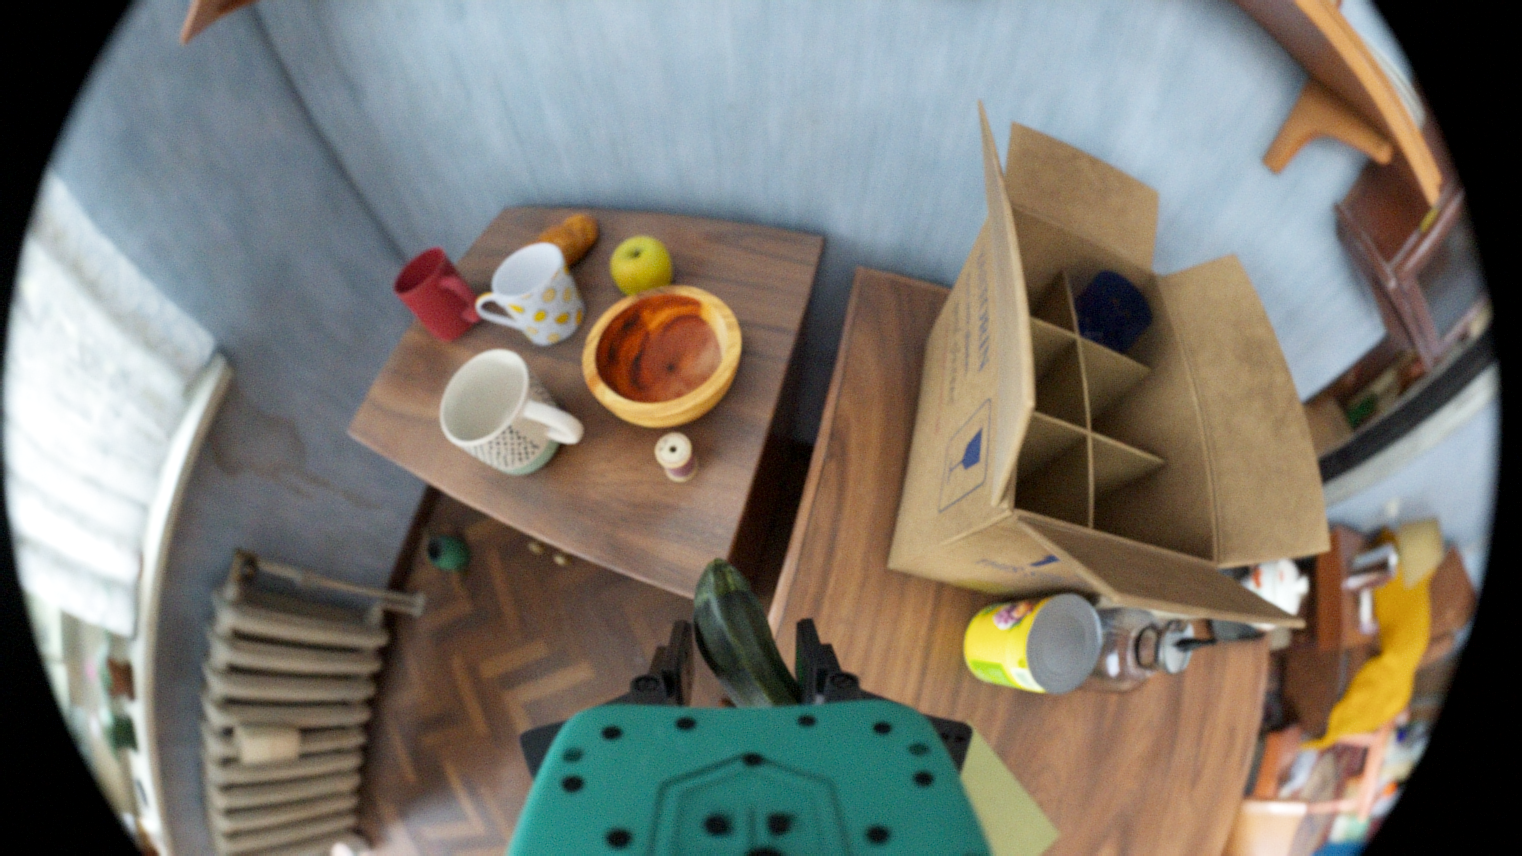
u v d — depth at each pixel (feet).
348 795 1.651
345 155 1.656
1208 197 0.768
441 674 2.937
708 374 1.279
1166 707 0.791
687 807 0.199
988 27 0.741
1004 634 0.841
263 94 0.822
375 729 2.520
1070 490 0.754
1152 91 0.622
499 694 2.909
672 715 0.296
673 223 1.703
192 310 0.922
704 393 1.070
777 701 0.459
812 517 1.225
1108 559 0.394
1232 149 0.565
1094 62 0.665
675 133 1.432
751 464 1.199
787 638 1.069
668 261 1.402
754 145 1.412
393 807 2.089
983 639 0.931
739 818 0.188
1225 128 0.530
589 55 1.137
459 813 2.237
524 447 1.039
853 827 0.175
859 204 1.526
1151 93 0.630
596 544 1.100
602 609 3.324
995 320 0.787
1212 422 0.575
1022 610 0.840
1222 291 0.610
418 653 3.008
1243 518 0.440
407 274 1.283
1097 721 0.838
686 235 1.659
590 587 3.412
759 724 0.287
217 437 1.269
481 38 1.037
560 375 1.357
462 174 1.802
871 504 1.236
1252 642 0.787
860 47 0.953
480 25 0.977
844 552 1.174
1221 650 0.826
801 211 1.647
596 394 1.078
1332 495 1.336
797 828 0.180
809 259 1.571
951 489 0.820
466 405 1.074
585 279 1.566
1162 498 0.675
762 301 1.473
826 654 0.489
